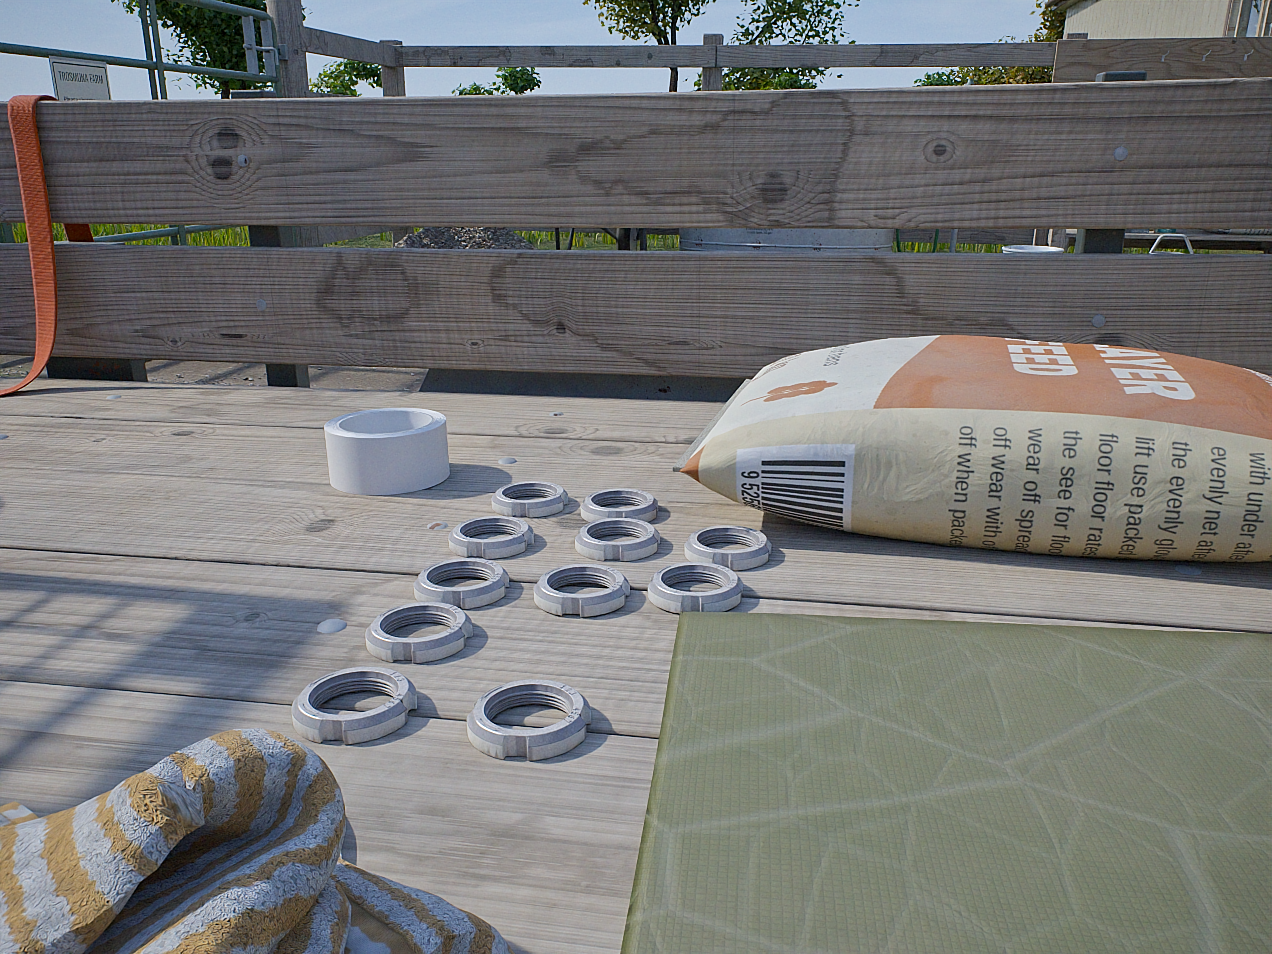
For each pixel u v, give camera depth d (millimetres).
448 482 878
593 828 431
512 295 1153
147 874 294
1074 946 362
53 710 527
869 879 393
